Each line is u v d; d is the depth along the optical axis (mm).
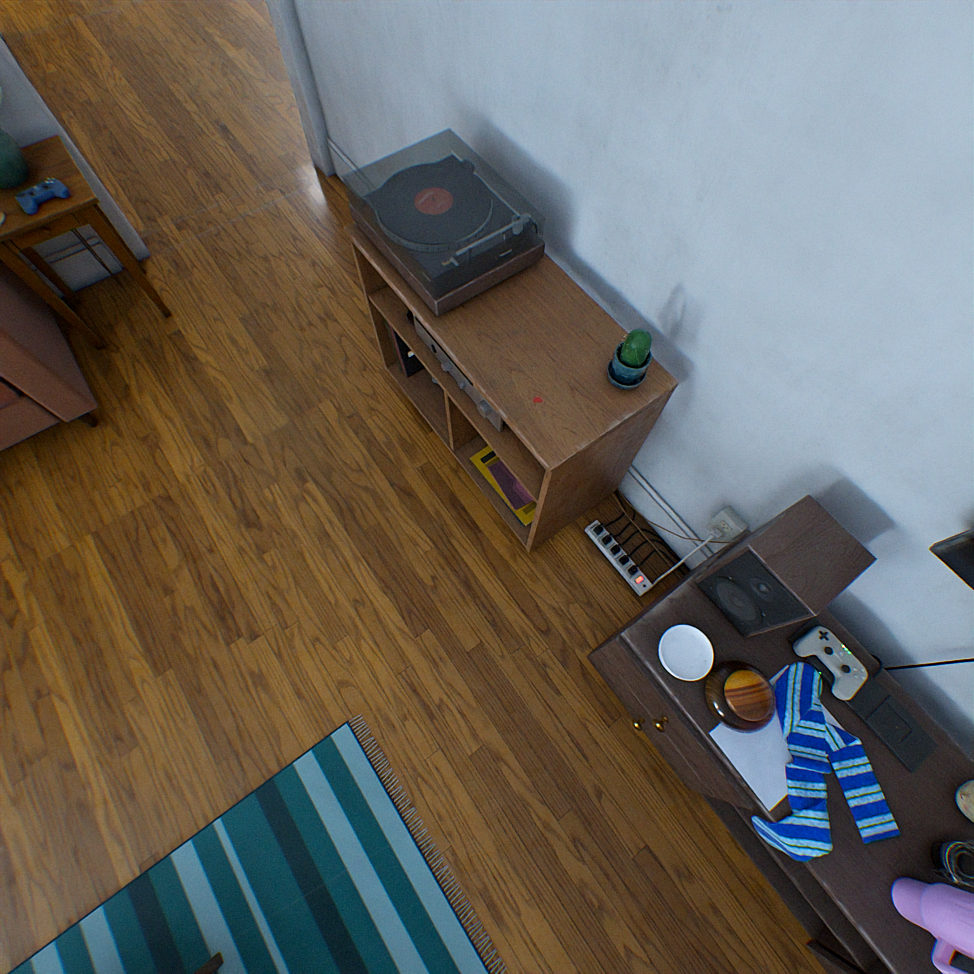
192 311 2251
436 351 1510
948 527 957
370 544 1838
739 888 1449
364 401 2076
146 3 3224
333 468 1956
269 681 1652
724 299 1094
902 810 1078
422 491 1922
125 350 2163
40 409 1796
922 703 1258
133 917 1403
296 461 1966
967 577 873
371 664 1676
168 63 2975
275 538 1843
